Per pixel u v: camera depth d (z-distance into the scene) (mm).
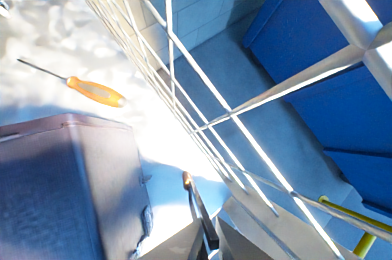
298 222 124
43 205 73
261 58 1030
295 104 1041
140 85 201
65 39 189
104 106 188
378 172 848
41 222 72
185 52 79
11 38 177
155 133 196
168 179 192
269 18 800
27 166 74
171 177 193
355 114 749
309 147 1218
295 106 1053
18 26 180
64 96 180
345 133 863
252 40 975
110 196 96
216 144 1058
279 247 121
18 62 175
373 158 786
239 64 1184
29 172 73
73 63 187
